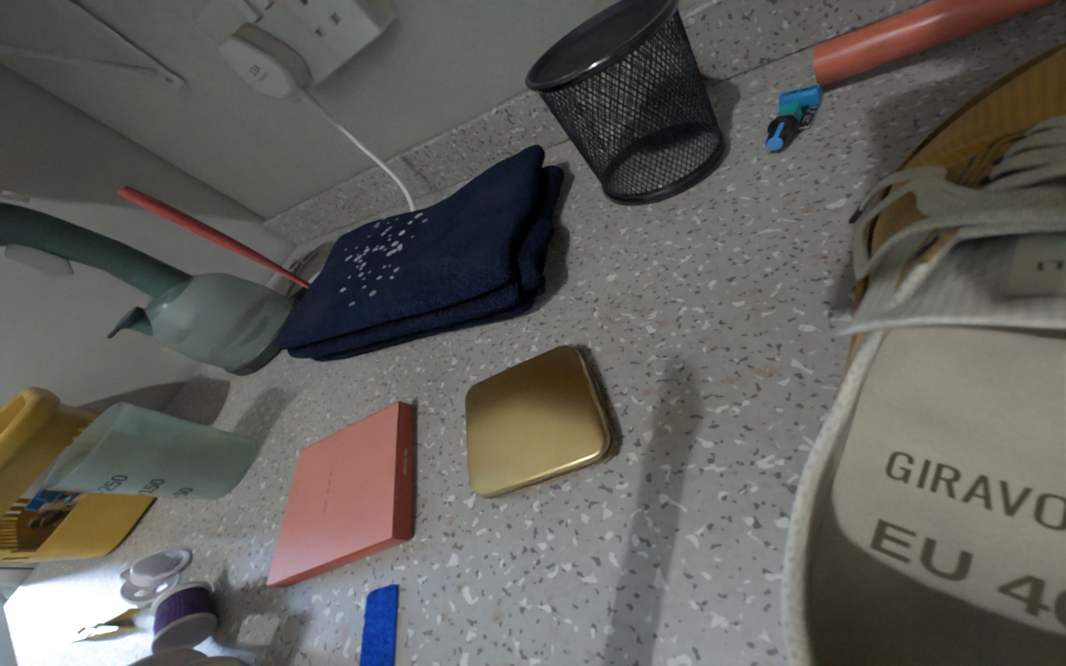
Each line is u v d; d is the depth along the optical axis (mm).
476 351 272
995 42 205
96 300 504
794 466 142
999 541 96
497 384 224
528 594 163
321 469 262
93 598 339
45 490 381
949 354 122
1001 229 74
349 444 262
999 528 97
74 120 505
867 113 221
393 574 201
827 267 180
